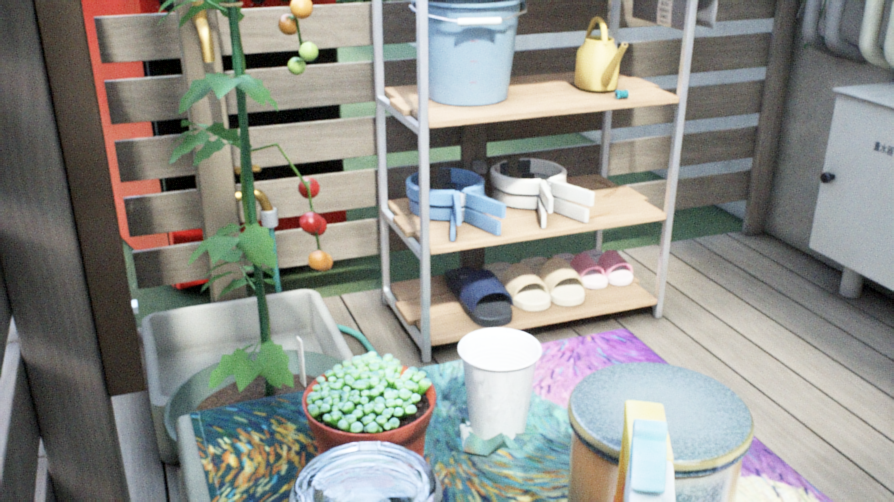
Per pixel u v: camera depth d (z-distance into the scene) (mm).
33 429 801
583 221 1963
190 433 763
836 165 2083
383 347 2007
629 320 2125
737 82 2420
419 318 2024
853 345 2009
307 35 1956
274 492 688
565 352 884
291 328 1986
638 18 2056
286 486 695
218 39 1716
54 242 764
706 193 2532
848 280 2221
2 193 734
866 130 1982
